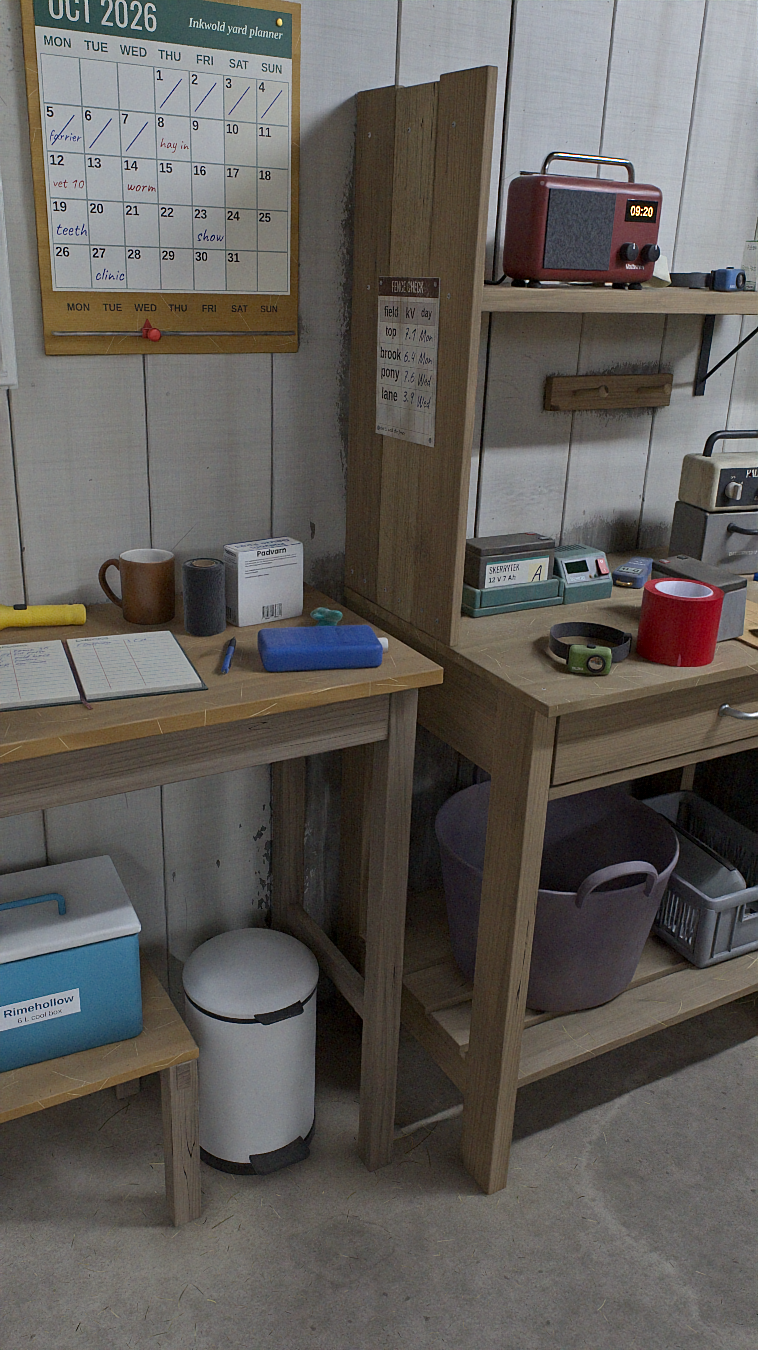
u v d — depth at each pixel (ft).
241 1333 5.025
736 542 6.596
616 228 5.439
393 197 5.131
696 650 5.148
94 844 5.961
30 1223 5.535
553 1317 5.164
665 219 6.448
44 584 5.337
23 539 5.215
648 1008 6.194
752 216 6.772
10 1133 6.080
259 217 5.214
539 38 5.661
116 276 4.981
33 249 4.807
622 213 5.429
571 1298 5.261
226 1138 5.797
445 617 5.284
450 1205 5.743
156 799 6.058
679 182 6.408
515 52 5.621
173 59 4.793
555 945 5.842
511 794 5.039
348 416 5.851
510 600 5.806
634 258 5.497
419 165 4.906
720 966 6.589
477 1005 5.600
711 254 6.711
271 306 5.396
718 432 6.499
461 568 5.171
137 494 5.415
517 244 5.311
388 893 5.287
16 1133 6.081
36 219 4.743
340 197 5.420
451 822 6.599
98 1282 5.239
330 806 6.688
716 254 6.731
